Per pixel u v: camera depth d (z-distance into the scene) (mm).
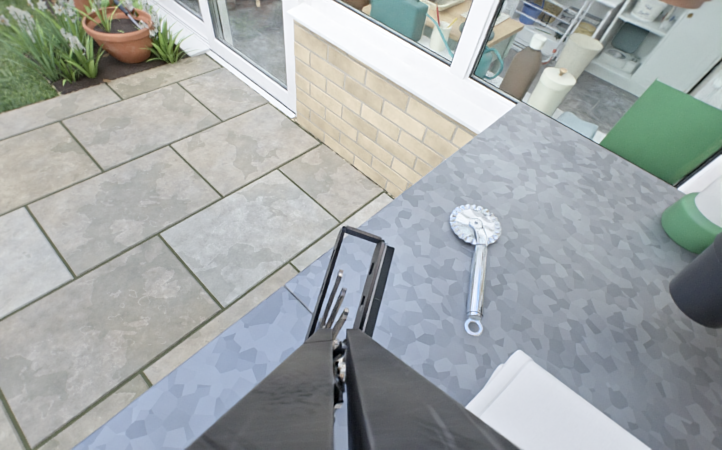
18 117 1646
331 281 387
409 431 58
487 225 456
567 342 383
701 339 410
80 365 1072
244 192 1569
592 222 502
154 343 1140
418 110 1284
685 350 398
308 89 1672
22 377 1033
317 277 387
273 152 1747
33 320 1130
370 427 59
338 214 1570
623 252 475
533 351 371
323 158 1773
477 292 384
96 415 1004
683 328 415
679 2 311
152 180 1536
